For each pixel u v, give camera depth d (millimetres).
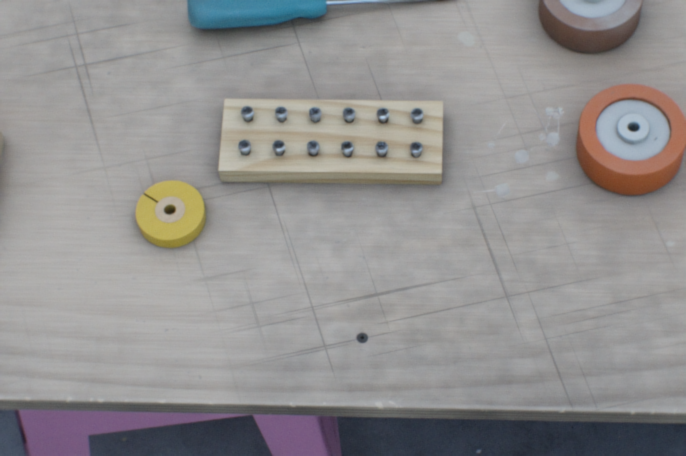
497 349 1182
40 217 1246
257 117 1261
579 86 1282
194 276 1219
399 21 1317
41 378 1185
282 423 1650
